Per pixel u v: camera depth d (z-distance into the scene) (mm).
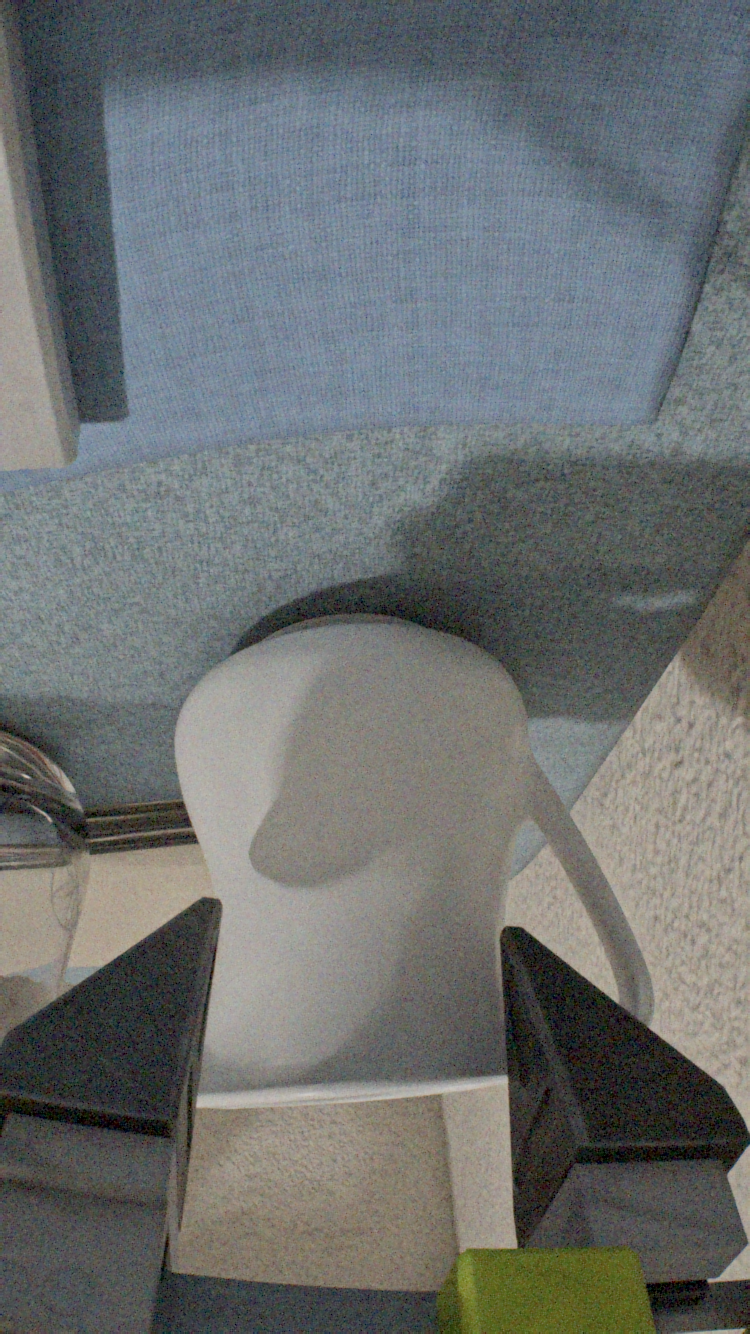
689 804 277
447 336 127
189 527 164
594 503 168
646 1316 83
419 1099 953
